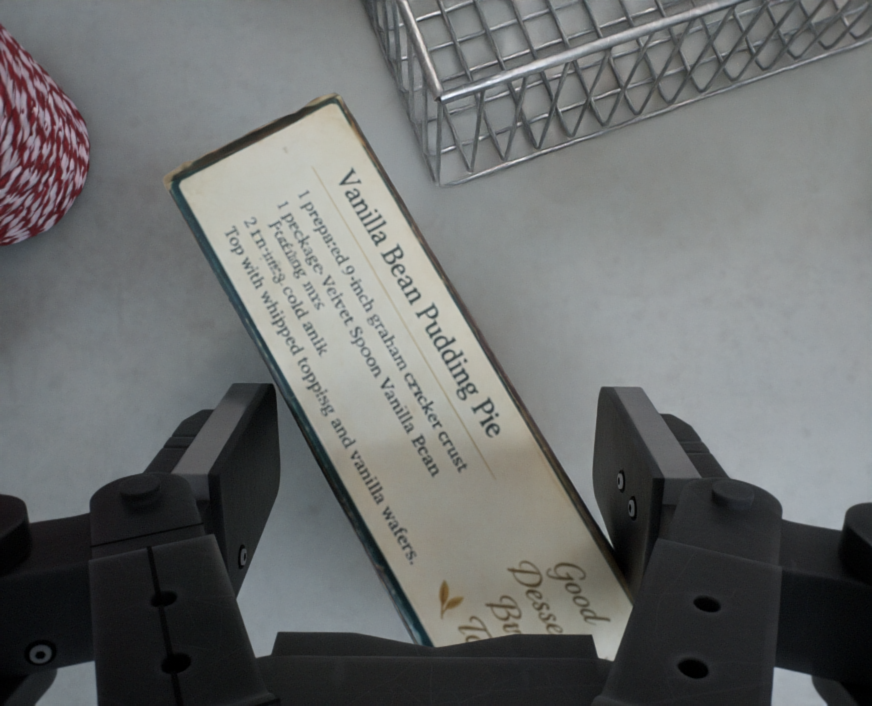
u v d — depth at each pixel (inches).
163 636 2.55
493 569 4.68
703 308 8.53
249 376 8.34
